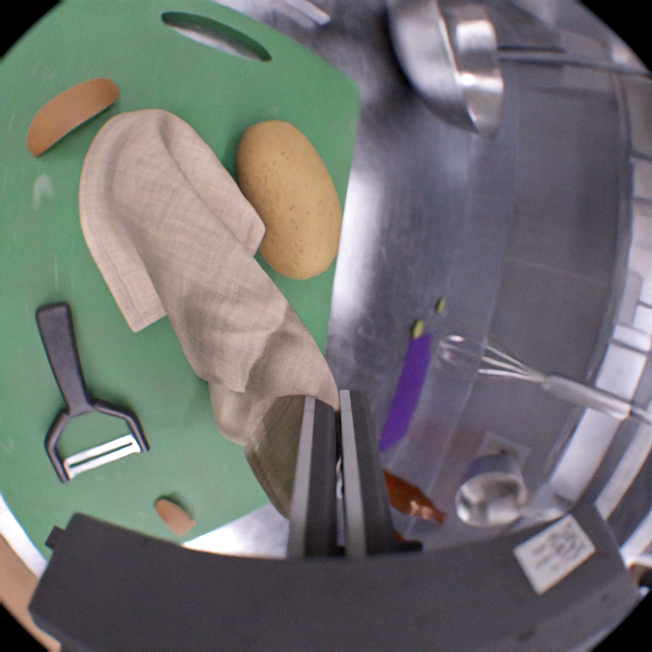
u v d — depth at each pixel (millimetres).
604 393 194
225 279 94
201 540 256
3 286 89
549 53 278
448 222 485
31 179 85
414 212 381
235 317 92
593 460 1779
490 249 511
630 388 1561
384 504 51
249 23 127
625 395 1595
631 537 153
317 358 94
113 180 95
